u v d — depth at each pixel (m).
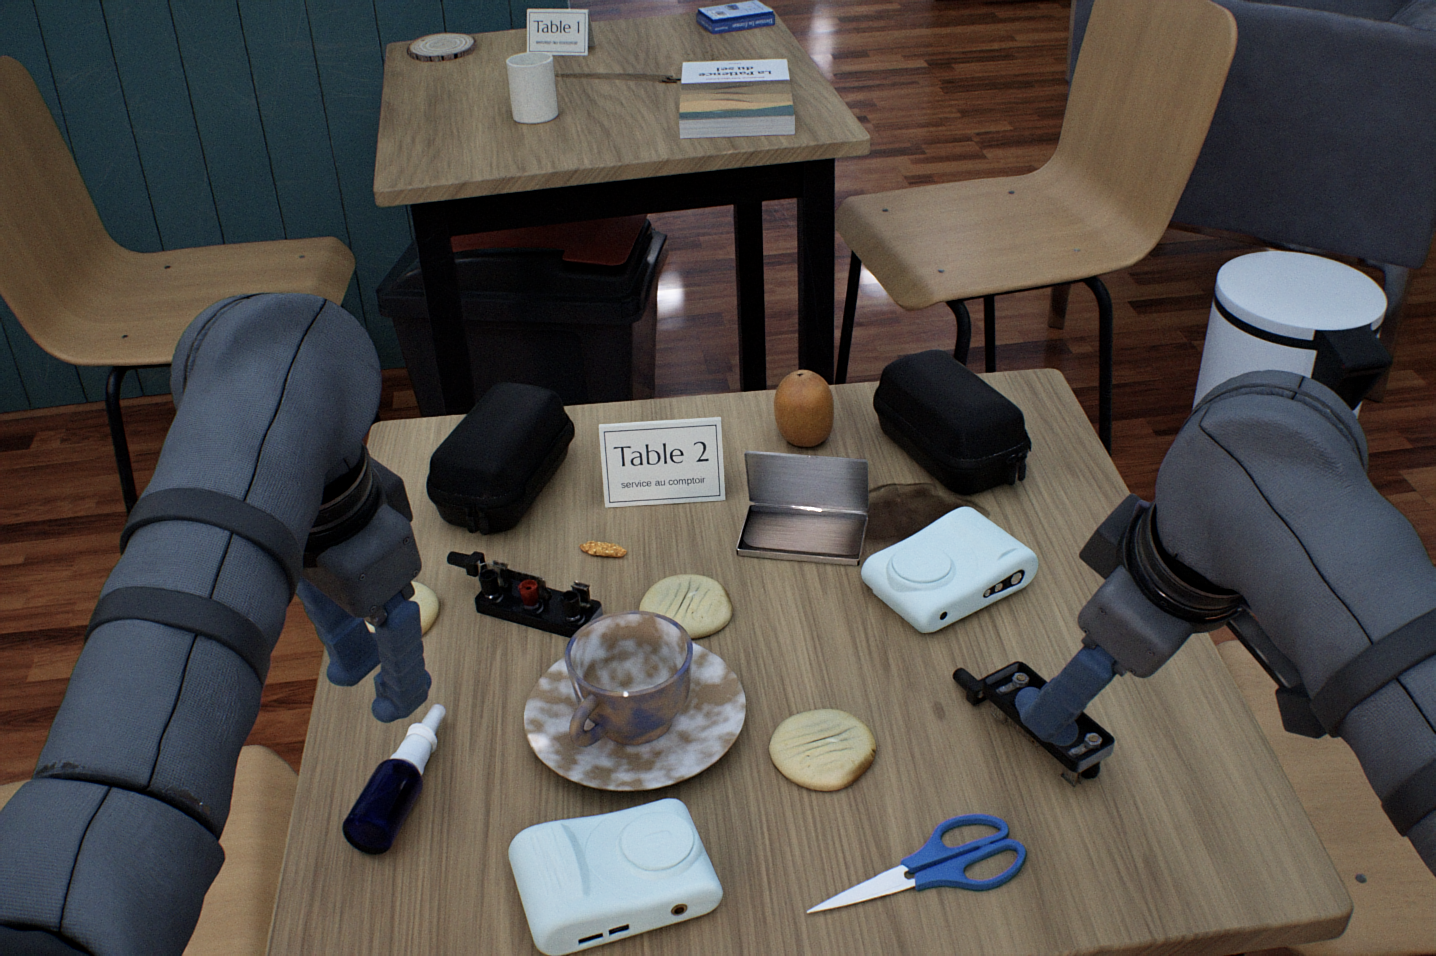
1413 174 2.337
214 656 0.529
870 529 1.128
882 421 1.222
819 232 1.944
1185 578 0.643
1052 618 1.029
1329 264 2.151
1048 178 2.400
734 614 1.049
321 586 0.718
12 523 2.464
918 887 0.826
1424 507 2.325
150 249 2.643
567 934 0.784
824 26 4.682
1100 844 0.851
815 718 0.936
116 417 2.033
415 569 0.727
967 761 0.915
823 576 1.082
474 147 1.868
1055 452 1.209
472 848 0.871
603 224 2.206
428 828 0.886
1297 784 1.253
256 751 1.349
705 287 3.106
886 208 2.340
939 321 2.934
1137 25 2.183
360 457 0.701
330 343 0.635
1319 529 0.547
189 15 2.407
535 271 2.123
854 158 3.694
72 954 0.429
